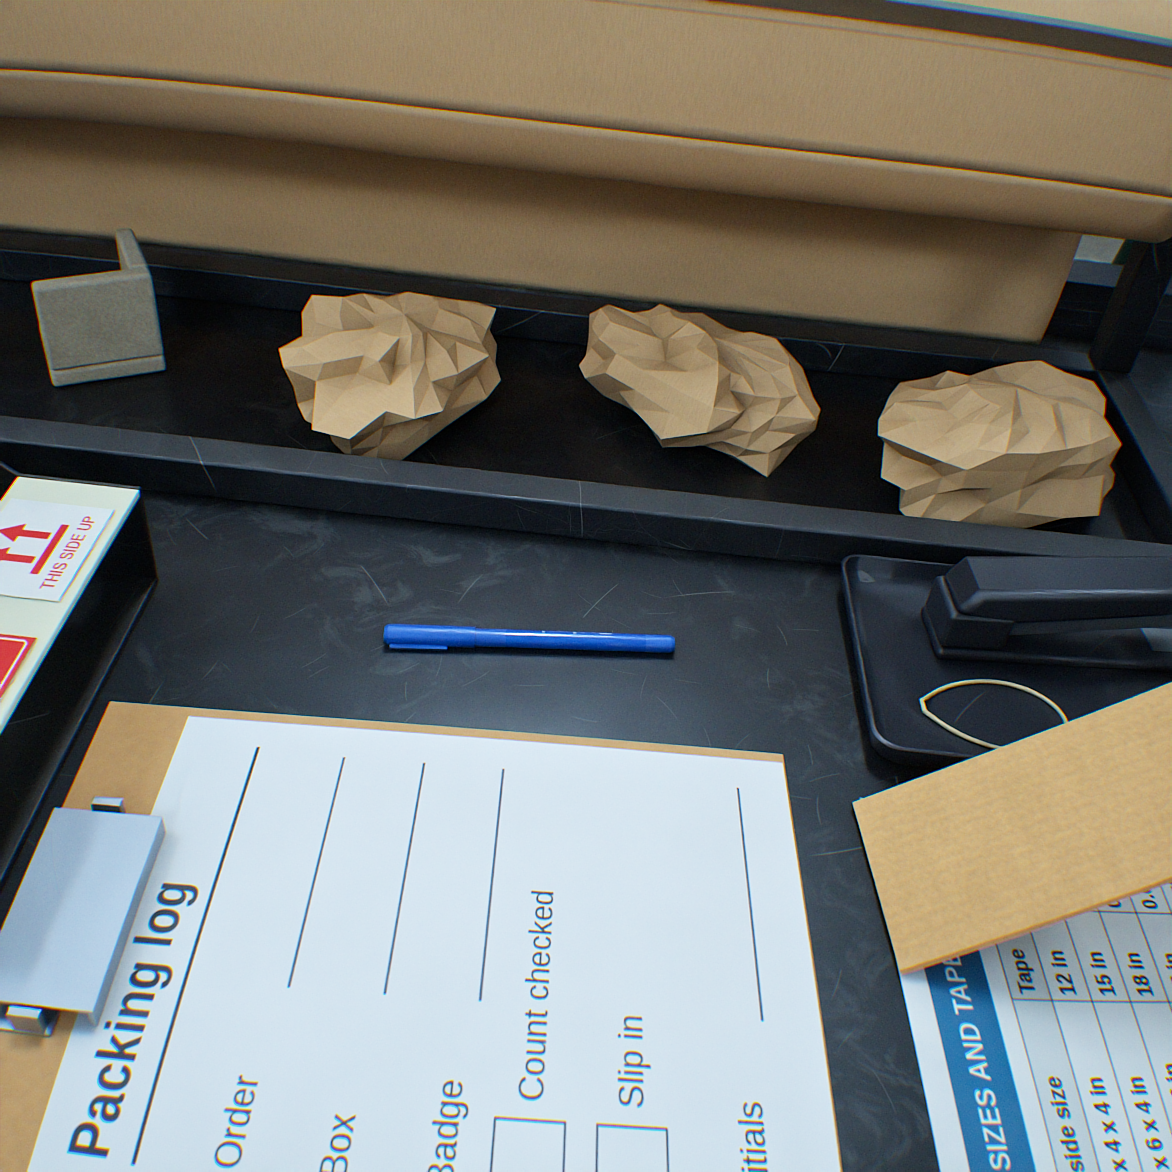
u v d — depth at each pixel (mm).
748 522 656
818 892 499
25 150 836
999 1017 461
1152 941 494
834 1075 437
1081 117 635
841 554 665
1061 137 643
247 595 607
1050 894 458
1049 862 467
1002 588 590
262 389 758
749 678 595
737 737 563
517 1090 418
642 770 536
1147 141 640
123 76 669
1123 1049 454
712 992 455
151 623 585
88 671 551
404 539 654
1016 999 468
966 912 471
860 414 804
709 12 618
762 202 831
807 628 628
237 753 523
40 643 483
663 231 848
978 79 628
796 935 478
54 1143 385
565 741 546
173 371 764
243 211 858
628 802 521
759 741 562
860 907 495
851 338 835
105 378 746
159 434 667
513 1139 404
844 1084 435
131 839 471
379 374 685
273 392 756
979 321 882
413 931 463
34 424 663
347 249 874
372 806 507
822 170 672
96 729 530
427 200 844
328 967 448
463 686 571
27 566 516
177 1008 429
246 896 468
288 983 441
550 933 468
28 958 426
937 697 592
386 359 686
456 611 612
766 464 733
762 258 857
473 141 678
